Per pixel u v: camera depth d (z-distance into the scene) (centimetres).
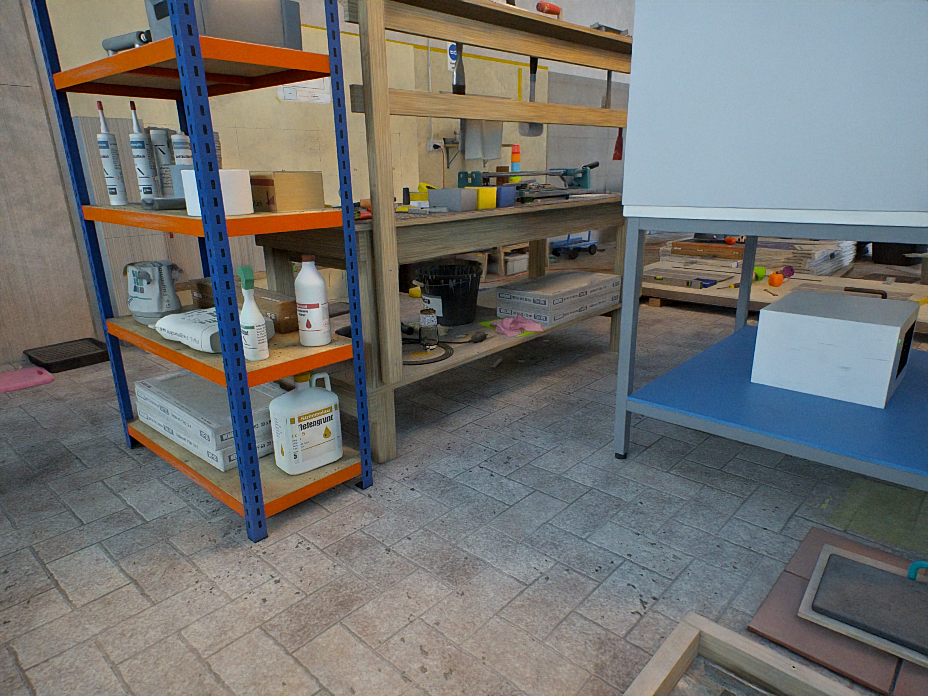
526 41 212.5
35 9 177.1
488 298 303.6
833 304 203.1
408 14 173.6
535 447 212.6
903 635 119.2
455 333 256.7
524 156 597.4
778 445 167.6
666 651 116.4
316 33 408.1
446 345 238.1
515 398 257.2
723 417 178.2
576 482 189.0
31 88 304.9
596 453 207.5
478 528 166.1
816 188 146.1
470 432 225.4
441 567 150.5
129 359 320.5
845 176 141.9
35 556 159.4
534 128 230.5
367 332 189.8
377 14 161.4
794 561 148.6
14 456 214.9
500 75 550.5
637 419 234.2
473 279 264.0
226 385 151.5
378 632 130.3
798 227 151.9
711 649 121.1
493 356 314.0
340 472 179.0
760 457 203.2
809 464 198.2
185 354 165.6
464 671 120.0
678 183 167.2
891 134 134.7
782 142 148.6
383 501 180.4
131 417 219.1
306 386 176.7
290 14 149.4
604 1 646.4
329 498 182.6
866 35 133.8
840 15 136.0
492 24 198.9
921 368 216.3
